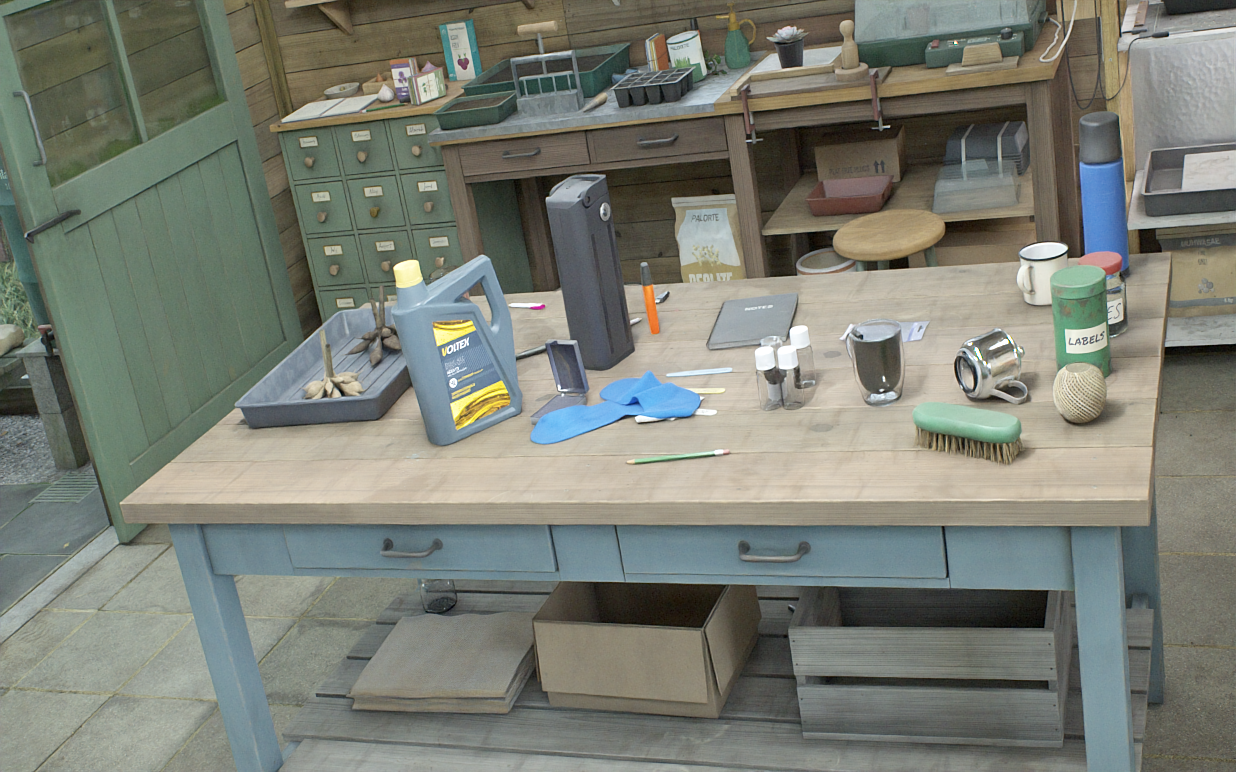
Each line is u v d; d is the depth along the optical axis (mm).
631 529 2415
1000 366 2357
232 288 5158
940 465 2236
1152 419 2233
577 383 2713
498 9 5097
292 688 3712
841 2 4684
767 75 4366
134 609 4256
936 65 4145
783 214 4536
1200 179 4193
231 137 5159
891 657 2592
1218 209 4084
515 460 2546
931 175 4594
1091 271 2376
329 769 2912
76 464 5288
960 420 2232
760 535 2334
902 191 4510
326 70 5416
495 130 4577
